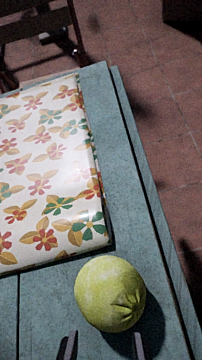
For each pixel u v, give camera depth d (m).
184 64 1.596
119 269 0.293
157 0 2.028
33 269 0.401
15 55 2.144
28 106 0.593
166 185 1.220
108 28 2.002
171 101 1.473
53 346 0.341
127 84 1.633
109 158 0.471
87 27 2.084
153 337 0.319
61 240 0.387
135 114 1.491
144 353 0.204
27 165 0.507
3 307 0.383
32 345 0.348
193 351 0.321
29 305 0.375
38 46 2.126
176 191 1.192
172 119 1.406
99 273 0.291
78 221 0.389
